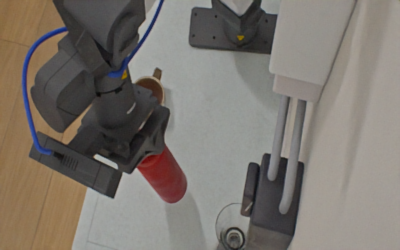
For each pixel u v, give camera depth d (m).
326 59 0.544
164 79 1.141
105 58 0.687
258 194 0.653
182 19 1.181
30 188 1.938
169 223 1.054
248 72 1.143
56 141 0.745
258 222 0.643
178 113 1.119
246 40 1.133
